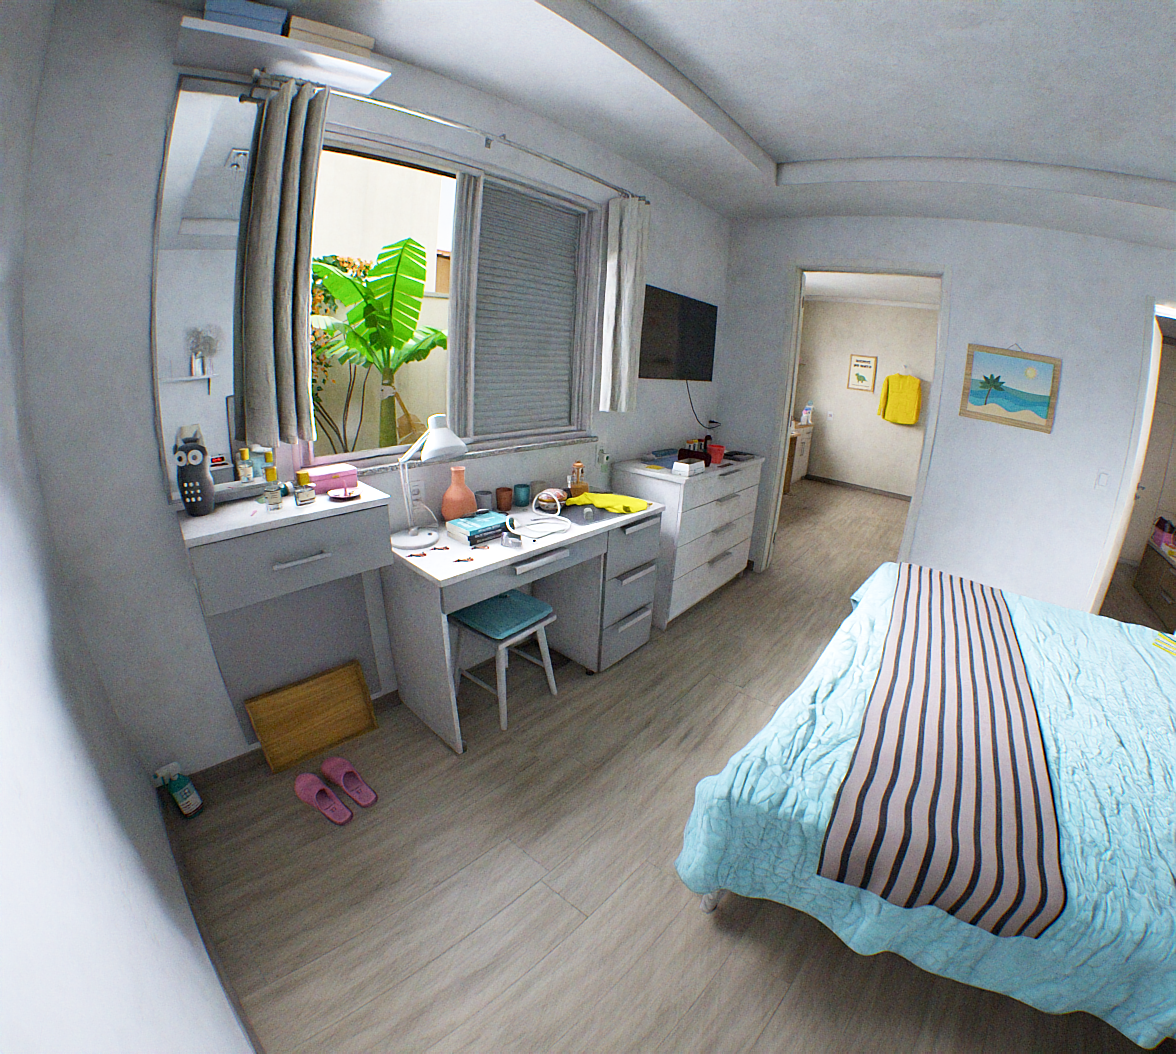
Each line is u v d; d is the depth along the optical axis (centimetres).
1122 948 35.9
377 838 119.0
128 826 63.8
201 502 102.6
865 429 595.3
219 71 75.8
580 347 226.7
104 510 89.2
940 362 233.9
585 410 234.3
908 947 64.7
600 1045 68.6
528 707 189.3
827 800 77.2
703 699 200.2
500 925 98.3
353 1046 58.6
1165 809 54.8
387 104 109.5
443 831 126.2
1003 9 66.1
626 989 83.1
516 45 112.1
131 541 96.6
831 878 72.5
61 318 69.4
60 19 39.4
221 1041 39.8
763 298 293.8
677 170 216.8
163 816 95.6
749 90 149.3
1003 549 229.7
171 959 45.3
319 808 122.2
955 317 223.3
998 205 172.7
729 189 235.9
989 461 227.8
